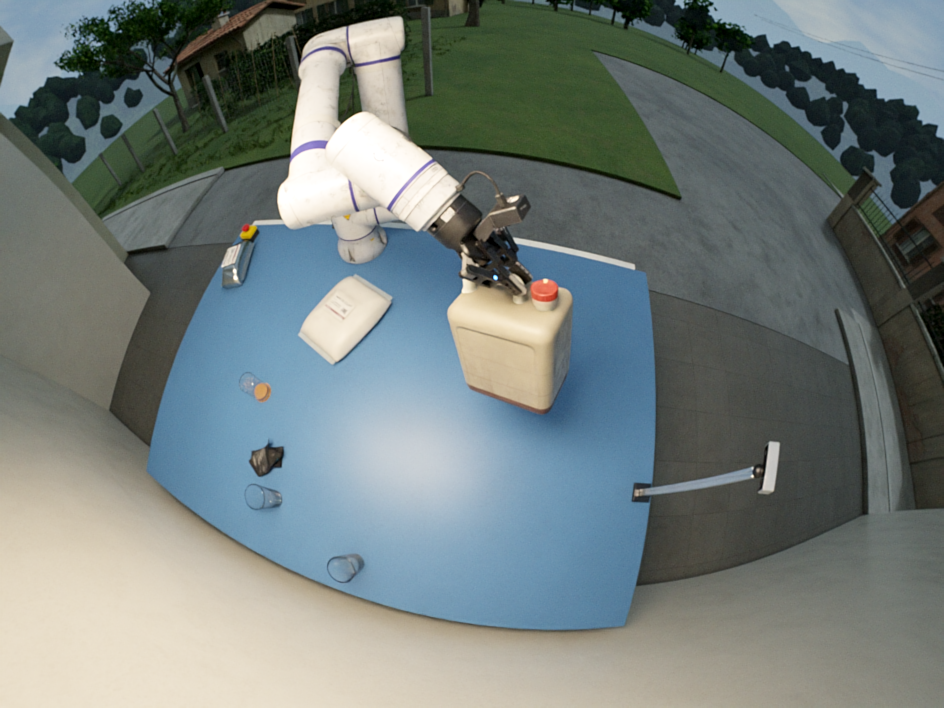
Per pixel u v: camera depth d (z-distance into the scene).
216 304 1.109
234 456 0.866
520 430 0.940
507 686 0.420
